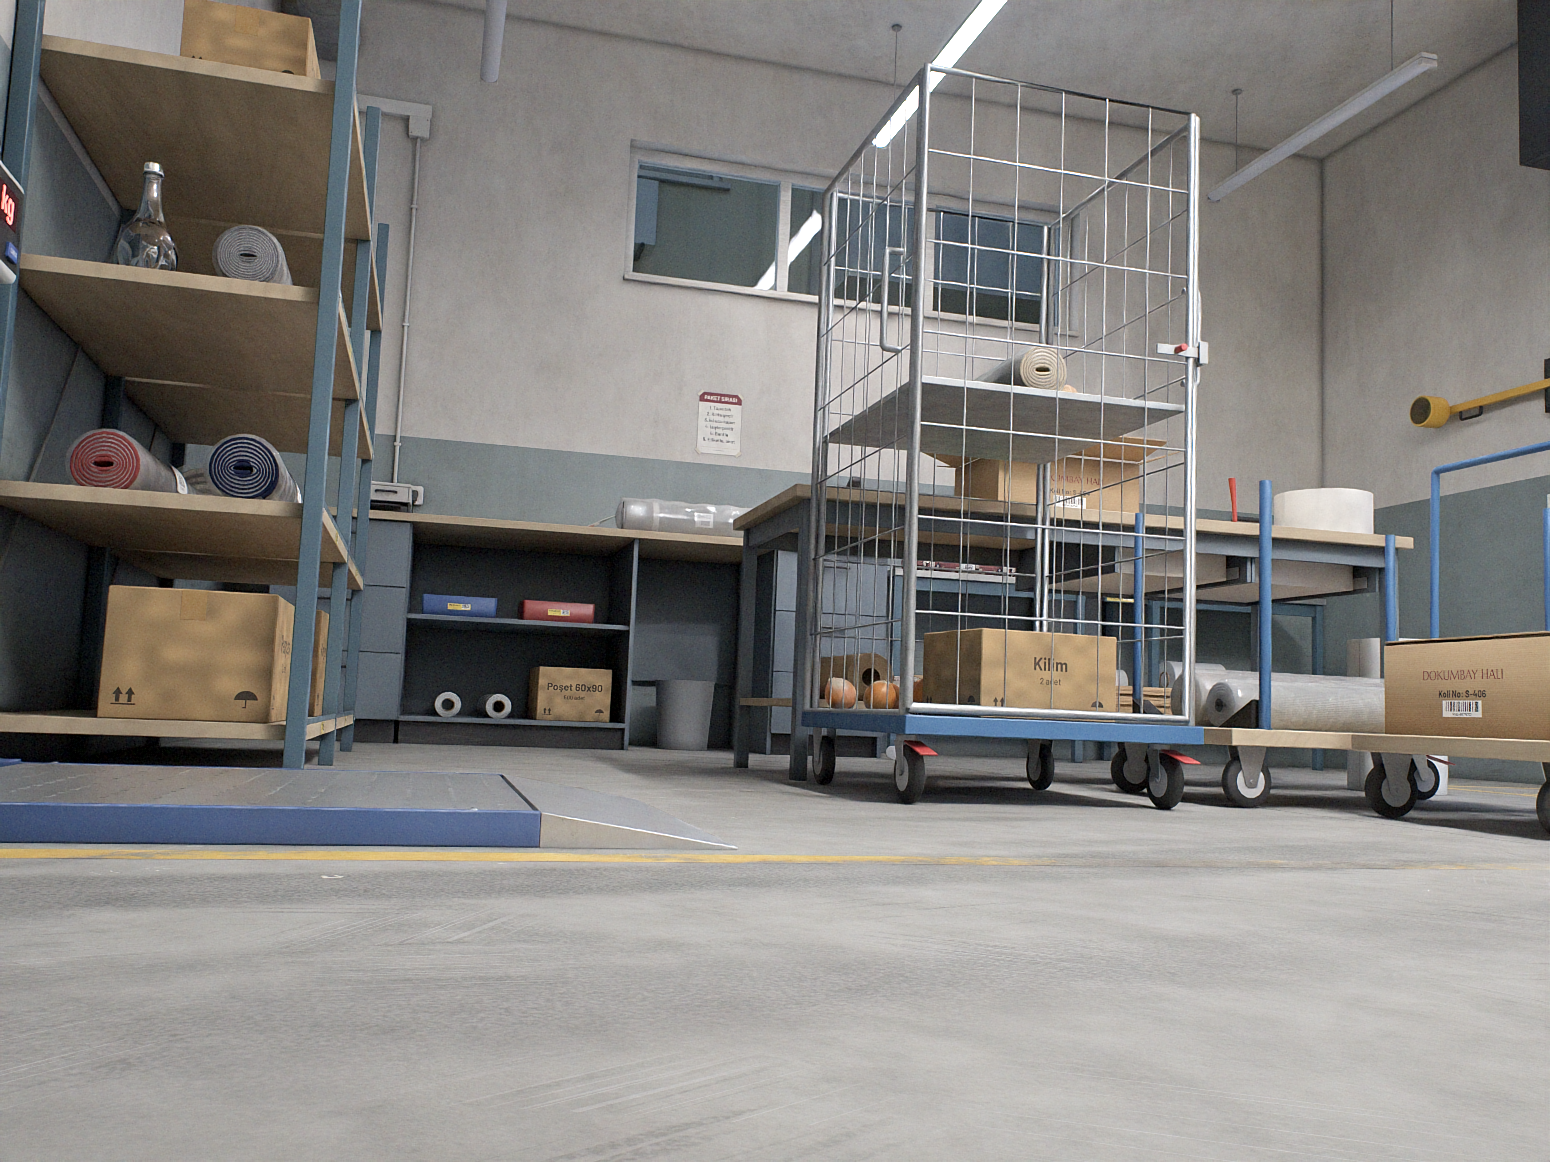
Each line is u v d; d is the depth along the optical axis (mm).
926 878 1461
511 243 5995
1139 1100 629
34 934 935
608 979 856
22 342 2575
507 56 6065
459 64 6001
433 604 5218
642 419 6091
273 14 2642
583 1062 656
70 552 3012
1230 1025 797
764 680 5489
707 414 6174
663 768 3823
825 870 1497
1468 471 6083
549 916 1099
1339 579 4100
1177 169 7006
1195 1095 642
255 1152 511
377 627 4993
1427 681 2786
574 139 6118
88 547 3165
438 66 5974
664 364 6142
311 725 2591
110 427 3204
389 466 5762
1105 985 903
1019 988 880
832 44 6219
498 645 5809
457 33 6011
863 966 935
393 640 5005
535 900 1184
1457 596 6098
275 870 1316
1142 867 1666
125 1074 607
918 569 6068
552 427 5973
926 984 881
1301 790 4077
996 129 6729
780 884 1360
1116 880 1515
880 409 2941
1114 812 2692
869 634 5532
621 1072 641
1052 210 6862
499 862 1451
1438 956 1081
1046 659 2922
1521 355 5830
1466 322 6157
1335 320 7063
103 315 2693
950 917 1182
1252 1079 676
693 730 5548
